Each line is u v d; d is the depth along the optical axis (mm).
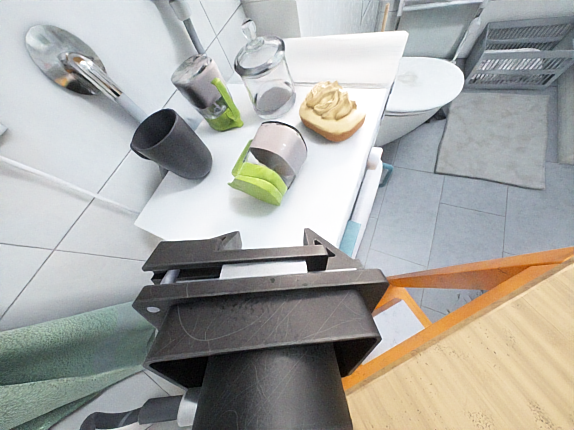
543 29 1132
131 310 382
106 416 69
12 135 247
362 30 1089
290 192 304
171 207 353
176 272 84
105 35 296
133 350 439
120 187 369
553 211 908
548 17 1077
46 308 323
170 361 69
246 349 58
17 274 284
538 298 179
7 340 248
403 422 170
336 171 298
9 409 213
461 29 1250
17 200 265
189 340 60
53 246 309
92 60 287
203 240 93
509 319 178
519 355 168
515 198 965
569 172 952
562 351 164
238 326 63
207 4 421
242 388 53
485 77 1207
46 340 277
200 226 321
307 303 71
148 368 59
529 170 987
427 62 844
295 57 419
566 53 984
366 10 1034
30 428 268
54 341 285
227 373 58
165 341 59
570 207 898
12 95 239
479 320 183
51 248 308
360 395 183
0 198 252
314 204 286
